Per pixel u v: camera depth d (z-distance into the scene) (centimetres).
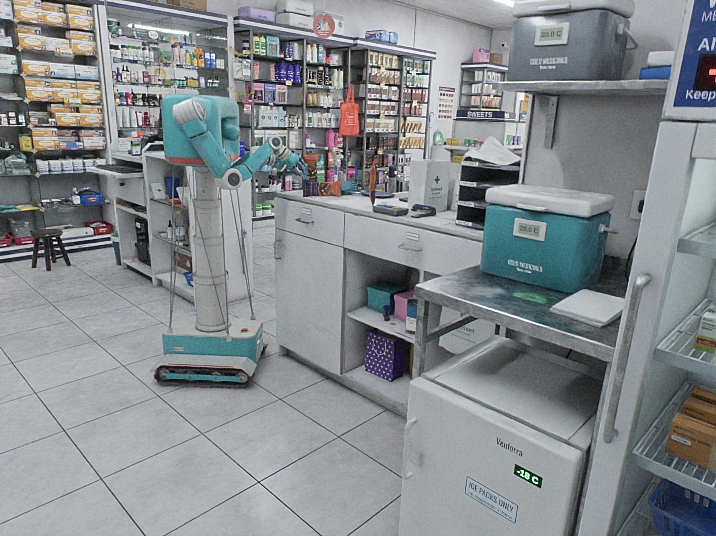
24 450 201.2
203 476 191.0
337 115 668.2
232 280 362.1
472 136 621.2
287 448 208.8
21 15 404.1
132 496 179.8
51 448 203.0
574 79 129.9
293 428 222.2
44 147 435.8
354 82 682.2
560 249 135.5
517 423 123.5
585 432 120.7
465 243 185.7
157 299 364.2
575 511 120.0
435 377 143.6
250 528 168.2
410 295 234.3
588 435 119.6
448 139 625.6
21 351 280.6
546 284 140.0
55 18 424.8
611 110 148.5
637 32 140.4
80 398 238.2
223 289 255.3
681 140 83.7
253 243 528.1
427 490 144.3
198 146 211.2
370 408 239.7
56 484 184.0
